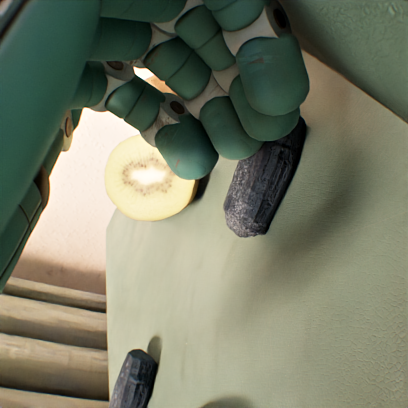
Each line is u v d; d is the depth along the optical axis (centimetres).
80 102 14.6
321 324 13.6
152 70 15.2
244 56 11.4
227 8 10.6
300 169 17.1
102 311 51.9
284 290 15.9
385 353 11.1
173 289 25.0
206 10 12.5
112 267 38.4
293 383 13.9
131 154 24.8
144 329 27.4
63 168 45.8
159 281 27.3
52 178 46.3
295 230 16.3
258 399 15.3
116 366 30.5
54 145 14.6
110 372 31.3
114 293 35.7
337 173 15.0
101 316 48.8
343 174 14.7
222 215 22.1
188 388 20.2
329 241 14.4
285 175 17.0
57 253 53.5
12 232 10.1
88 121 42.9
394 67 7.3
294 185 17.2
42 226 50.3
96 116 42.7
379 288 11.9
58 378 42.4
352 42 8.5
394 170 12.6
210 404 18.1
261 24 10.9
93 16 5.6
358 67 9.3
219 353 18.6
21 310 44.4
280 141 16.5
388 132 13.2
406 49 6.4
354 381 11.7
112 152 25.2
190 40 13.2
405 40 6.2
